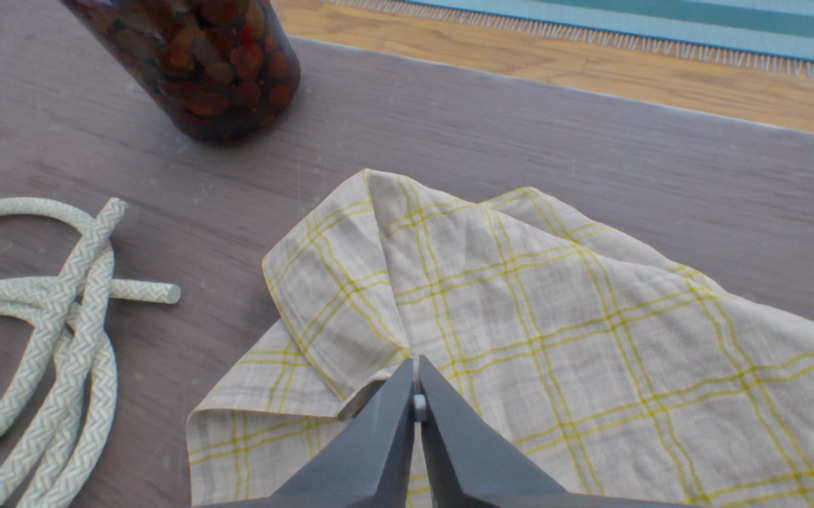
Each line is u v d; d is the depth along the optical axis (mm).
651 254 156
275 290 153
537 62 908
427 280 152
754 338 129
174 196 209
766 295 151
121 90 250
